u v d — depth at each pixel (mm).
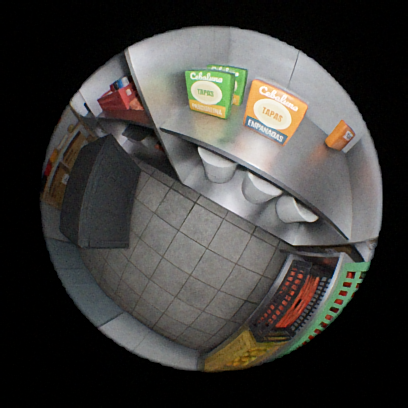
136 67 93
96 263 588
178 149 439
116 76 283
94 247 350
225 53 220
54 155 336
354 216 189
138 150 729
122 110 350
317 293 369
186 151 502
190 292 586
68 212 296
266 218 588
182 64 171
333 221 200
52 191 423
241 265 640
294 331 256
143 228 703
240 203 612
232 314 528
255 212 598
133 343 188
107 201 489
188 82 205
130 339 211
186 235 697
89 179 345
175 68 169
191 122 284
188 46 118
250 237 692
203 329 481
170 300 560
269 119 213
